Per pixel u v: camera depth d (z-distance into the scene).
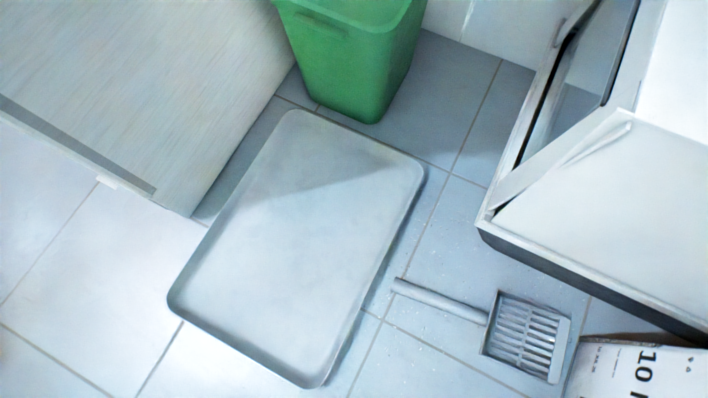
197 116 0.531
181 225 0.641
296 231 0.631
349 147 0.684
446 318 0.582
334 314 0.584
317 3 0.455
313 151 0.682
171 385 0.556
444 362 0.561
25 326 0.588
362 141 0.671
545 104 0.503
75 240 0.634
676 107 0.249
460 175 0.665
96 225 0.643
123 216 0.648
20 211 0.654
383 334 0.576
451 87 0.729
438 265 0.611
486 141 0.687
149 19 0.390
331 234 0.628
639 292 0.444
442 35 0.770
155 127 0.465
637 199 0.313
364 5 0.453
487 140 0.688
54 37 0.314
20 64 0.300
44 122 0.337
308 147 0.685
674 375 0.372
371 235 0.626
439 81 0.734
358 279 0.602
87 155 0.393
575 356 0.549
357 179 0.662
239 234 0.631
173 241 0.631
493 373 0.555
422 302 0.574
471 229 0.630
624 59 0.303
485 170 0.667
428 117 0.706
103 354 0.572
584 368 0.515
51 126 0.345
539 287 0.596
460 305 0.560
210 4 0.460
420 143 0.688
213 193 0.660
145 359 0.568
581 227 0.388
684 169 0.265
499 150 0.680
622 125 0.255
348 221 0.635
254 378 0.557
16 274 0.616
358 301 0.580
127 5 0.361
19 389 0.557
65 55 0.329
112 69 0.376
